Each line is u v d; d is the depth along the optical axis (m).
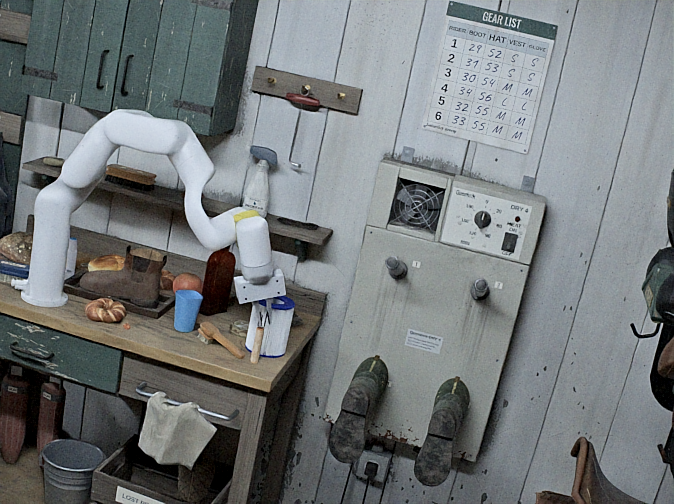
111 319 2.523
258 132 2.834
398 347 2.779
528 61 2.619
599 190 2.665
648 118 2.592
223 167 2.880
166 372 2.488
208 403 2.483
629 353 2.748
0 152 2.919
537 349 2.804
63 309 2.550
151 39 2.598
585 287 2.734
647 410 2.774
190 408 2.419
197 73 2.592
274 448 2.986
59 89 2.687
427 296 2.728
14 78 2.940
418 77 2.702
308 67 2.760
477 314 2.709
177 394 2.496
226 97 2.685
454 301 2.715
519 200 2.613
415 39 2.678
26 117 2.980
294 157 2.828
